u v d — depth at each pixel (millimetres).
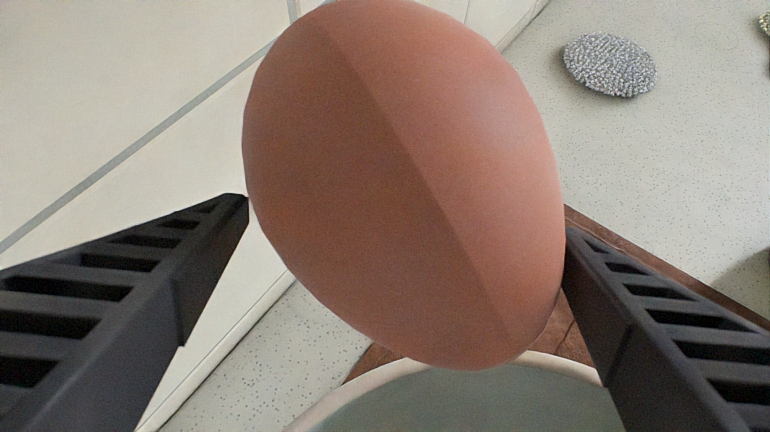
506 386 186
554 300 88
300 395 269
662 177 362
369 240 73
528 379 179
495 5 352
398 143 71
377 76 72
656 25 460
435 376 177
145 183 156
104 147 136
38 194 126
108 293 67
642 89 412
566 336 292
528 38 441
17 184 120
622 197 351
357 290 79
